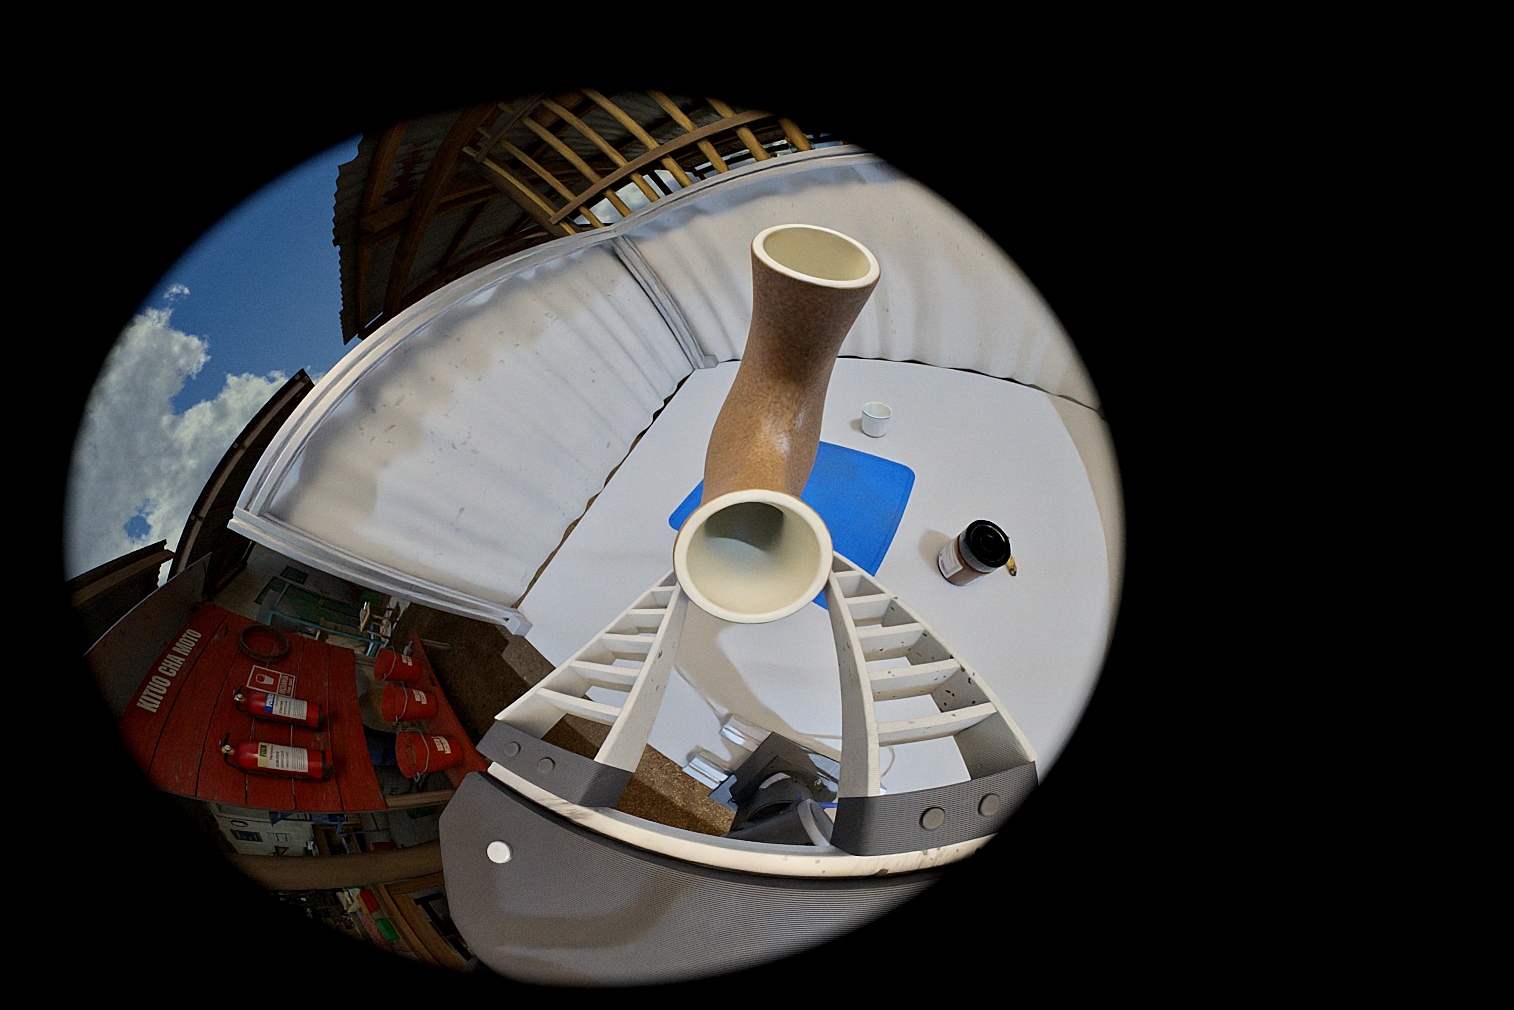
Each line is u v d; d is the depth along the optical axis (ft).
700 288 1.473
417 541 1.408
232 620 2.383
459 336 1.077
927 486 0.745
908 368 0.928
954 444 0.655
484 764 2.740
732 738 0.747
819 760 0.501
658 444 2.056
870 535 0.876
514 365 1.348
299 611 10.025
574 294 1.350
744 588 0.309
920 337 0.692
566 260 1.147
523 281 1.102
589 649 0.260
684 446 1.878
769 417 0.375
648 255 1.284
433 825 3.103
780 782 0.465
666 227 0.936
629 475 2.050
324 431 0.859
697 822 1.717
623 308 1.658
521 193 0.829
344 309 2.449
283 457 0.677
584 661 0.257
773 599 0.253
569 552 1.972
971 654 0.362
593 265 1.293
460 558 1.624
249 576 8.529
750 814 0.372
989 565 0.334
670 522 1.592
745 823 0.350
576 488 2.041
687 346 2.138
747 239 0.807
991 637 0.319
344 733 2.421
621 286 1.509
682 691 1.054
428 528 1.432
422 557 1.435
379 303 3.315
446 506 1.440
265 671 2.243
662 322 1.906
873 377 1.120
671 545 1.522
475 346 1.161
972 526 0.418
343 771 1.723
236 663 1.826
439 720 3.673
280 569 11.620
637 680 0.197
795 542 0.290
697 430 1.889
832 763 0.465
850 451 1.086
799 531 0.258
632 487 1.959
